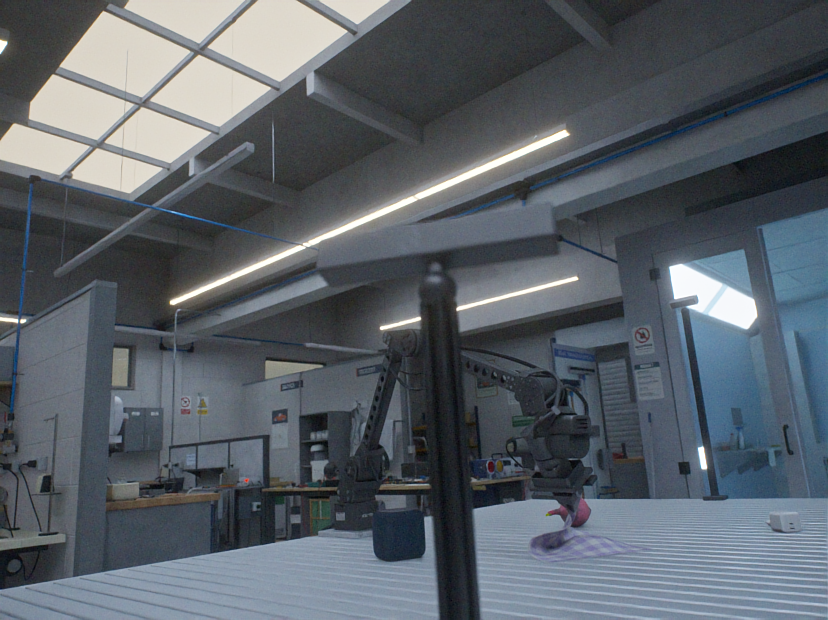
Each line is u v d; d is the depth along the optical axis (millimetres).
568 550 1118
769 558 967
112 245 9360
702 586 813
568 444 1066
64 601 961
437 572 390
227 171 7149
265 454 6387
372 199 6916
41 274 8687
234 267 8564
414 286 11248
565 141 5201
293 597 890
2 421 4263
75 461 3291
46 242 8818
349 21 5069
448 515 391
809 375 8899
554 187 5216
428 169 6381
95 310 3370
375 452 1594
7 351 4160
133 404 9261
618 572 933
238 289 8135
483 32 5125
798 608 677
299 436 8743
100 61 5411
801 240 6188
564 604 756
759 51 4241
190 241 8976
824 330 8845
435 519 397
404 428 7973
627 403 10662
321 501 8412
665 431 5830
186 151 7007
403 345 1463
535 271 9430
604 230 8840
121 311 9403
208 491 5988
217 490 5919
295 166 7230
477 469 4497
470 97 6047
